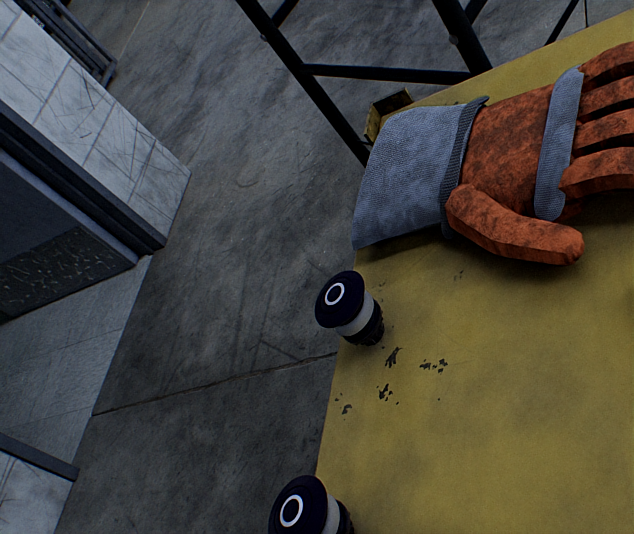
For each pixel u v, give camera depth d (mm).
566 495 306
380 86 2478
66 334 2737
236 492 1780
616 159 352
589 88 407
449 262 422
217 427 1955
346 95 2573
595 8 2062
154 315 2461
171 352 2279
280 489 1706
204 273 2433
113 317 2610
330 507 334
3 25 2265
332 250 2112
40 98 2336
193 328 2286
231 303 2246
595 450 309
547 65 474
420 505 342
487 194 404
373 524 351
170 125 3315
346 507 365
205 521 1783
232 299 2256
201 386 2097
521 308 374
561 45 477
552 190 377
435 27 2494
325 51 2860
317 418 1768
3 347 2980
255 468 1790
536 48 2110
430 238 443
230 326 2182
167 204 2756
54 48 2423
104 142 2538
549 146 386
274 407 1875
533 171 390
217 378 2075
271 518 333
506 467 328
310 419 1779
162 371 2248
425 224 429
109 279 2794
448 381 374
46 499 2089
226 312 2234
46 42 2399
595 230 376
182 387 2144
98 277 2792
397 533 340
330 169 2360
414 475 353
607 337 337
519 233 371
